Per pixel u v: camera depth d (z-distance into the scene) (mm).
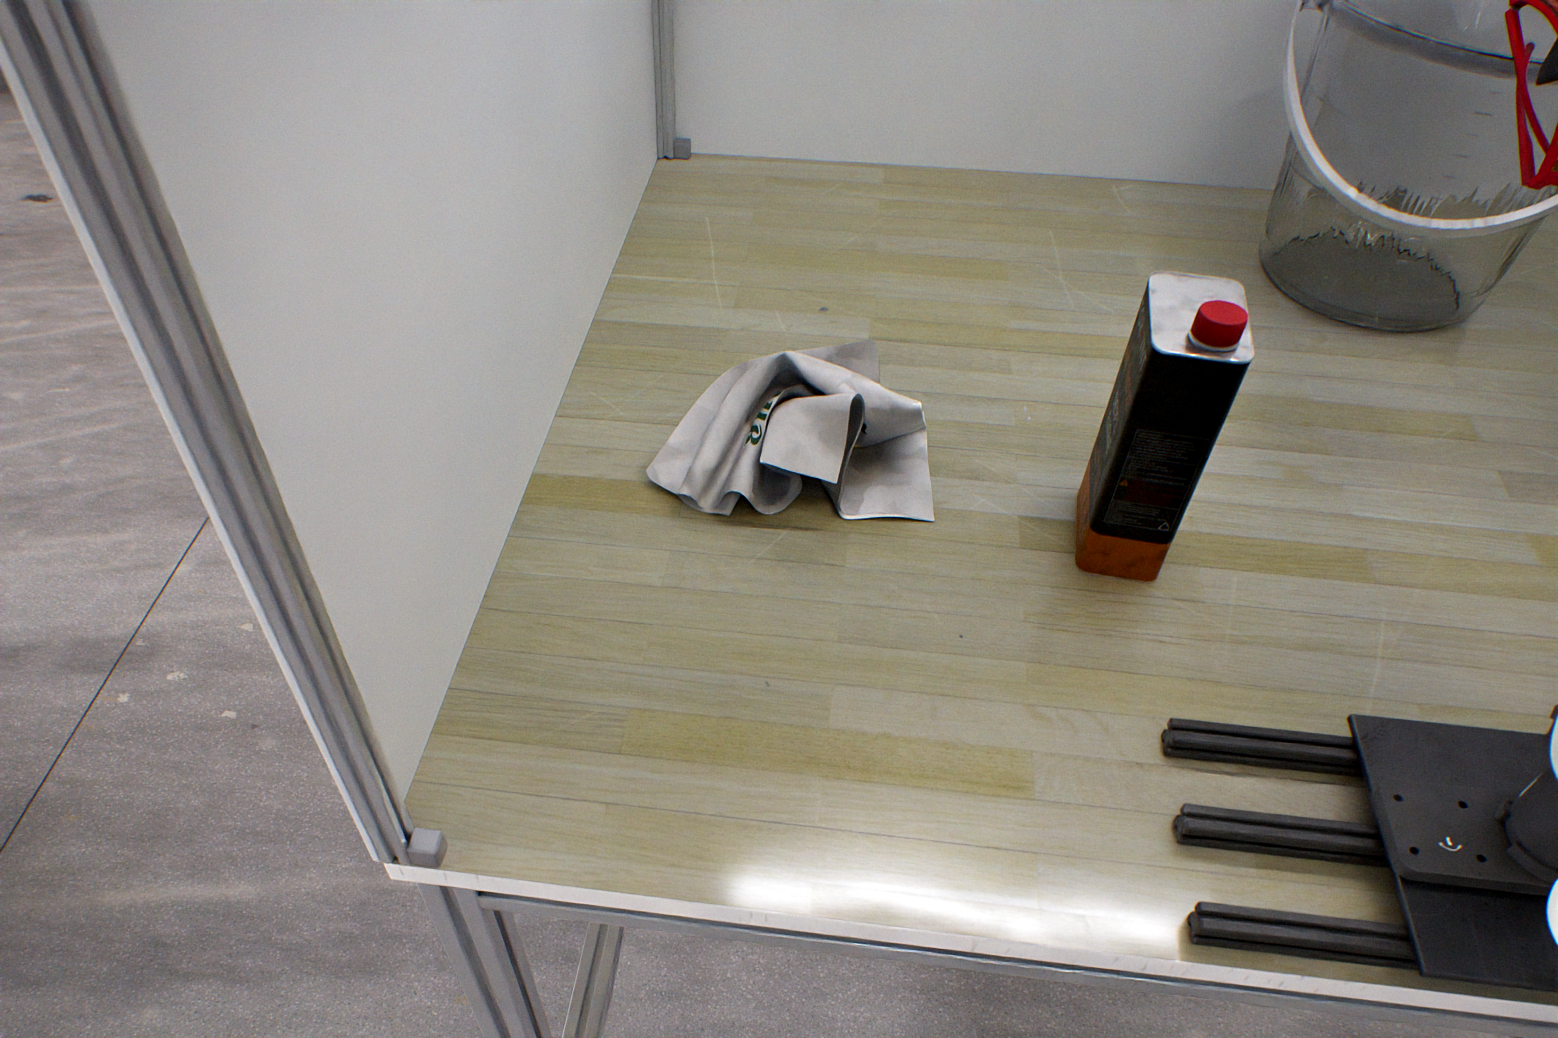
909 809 696
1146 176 1240
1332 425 948
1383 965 621
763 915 655
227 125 421
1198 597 814
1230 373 679
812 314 1064
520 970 859
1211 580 826
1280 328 1047
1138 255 1136
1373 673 766
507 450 836
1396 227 926
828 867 669
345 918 1607
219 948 1577
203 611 2013
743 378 848
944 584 824
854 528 865
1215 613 804
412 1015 1511
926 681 763
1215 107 1172
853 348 919
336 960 1564
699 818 693
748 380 846
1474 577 827
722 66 1212
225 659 1936
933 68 1183
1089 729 736
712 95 1239
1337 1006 663
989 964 684
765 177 1252
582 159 952
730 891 659
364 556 598
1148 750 724
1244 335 692
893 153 1261
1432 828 640
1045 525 866
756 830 687
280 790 1754
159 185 384
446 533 724
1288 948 623
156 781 1767
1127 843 678
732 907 654
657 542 856
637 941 1581
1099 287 1095
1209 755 712
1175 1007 1510
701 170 1265
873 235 1164
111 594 2044
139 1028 1500
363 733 585
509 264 787
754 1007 1516
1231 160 1212
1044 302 1077
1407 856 628
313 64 479
